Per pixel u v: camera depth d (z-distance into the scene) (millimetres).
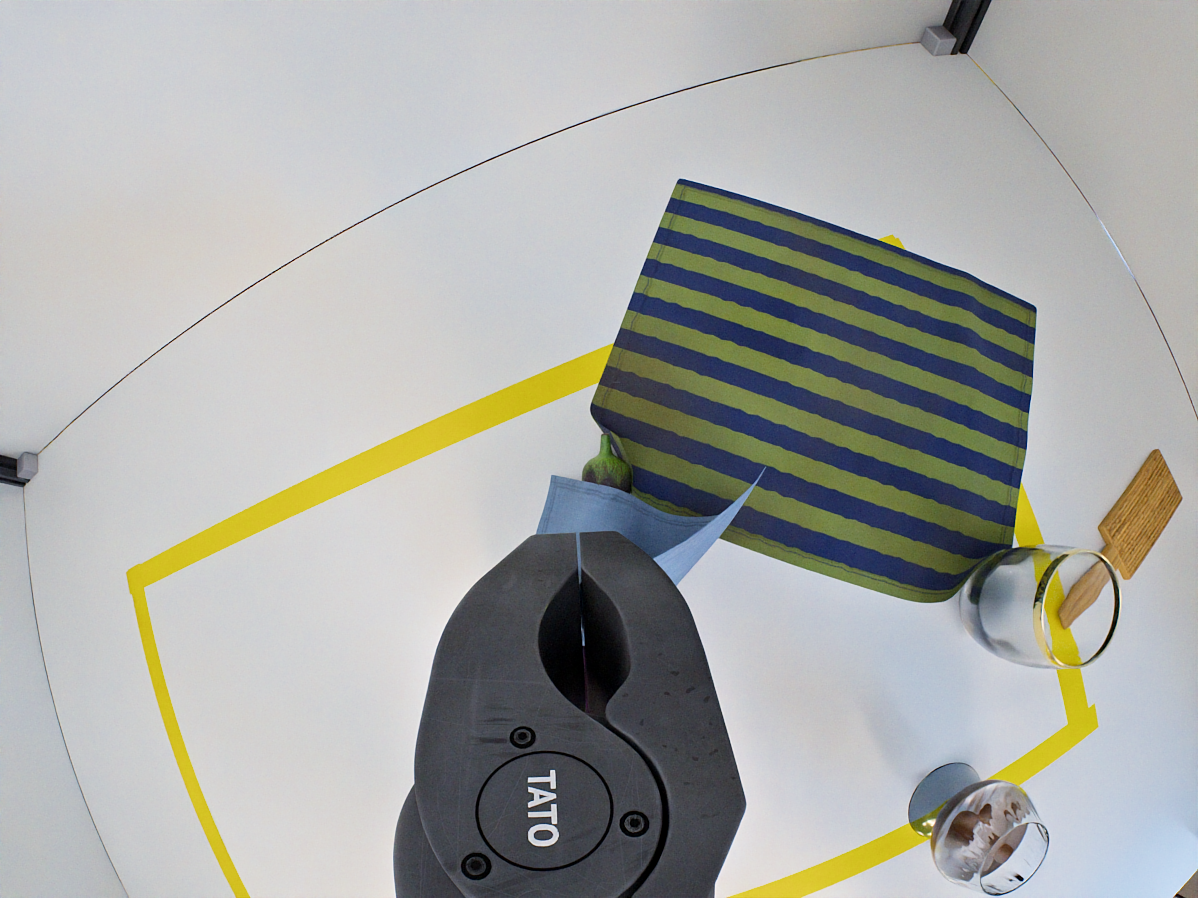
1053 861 274
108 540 450
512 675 111
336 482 421
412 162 431
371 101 351
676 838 78
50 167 230
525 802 84
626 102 453
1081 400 352
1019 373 364
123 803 389
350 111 351
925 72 433
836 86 439
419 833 87
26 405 416
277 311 466
